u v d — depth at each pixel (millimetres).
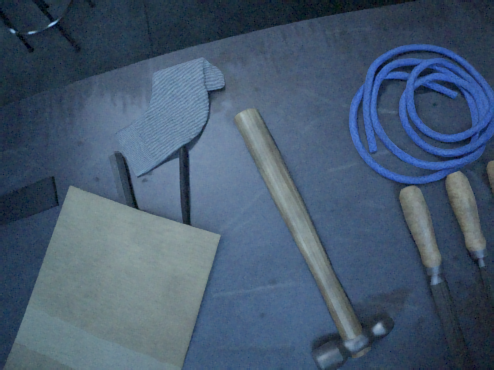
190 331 342
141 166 388
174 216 379
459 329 331
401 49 412
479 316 342
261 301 355
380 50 422
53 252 367
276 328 348
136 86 419
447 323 332
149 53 1459
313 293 355
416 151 389
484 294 347
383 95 407
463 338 330
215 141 398
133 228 354
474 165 383
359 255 363
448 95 399
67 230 372
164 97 402
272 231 372
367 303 351
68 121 411
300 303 353
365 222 372
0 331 351
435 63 398
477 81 405
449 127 395
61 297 355
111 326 343
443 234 365
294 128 399
